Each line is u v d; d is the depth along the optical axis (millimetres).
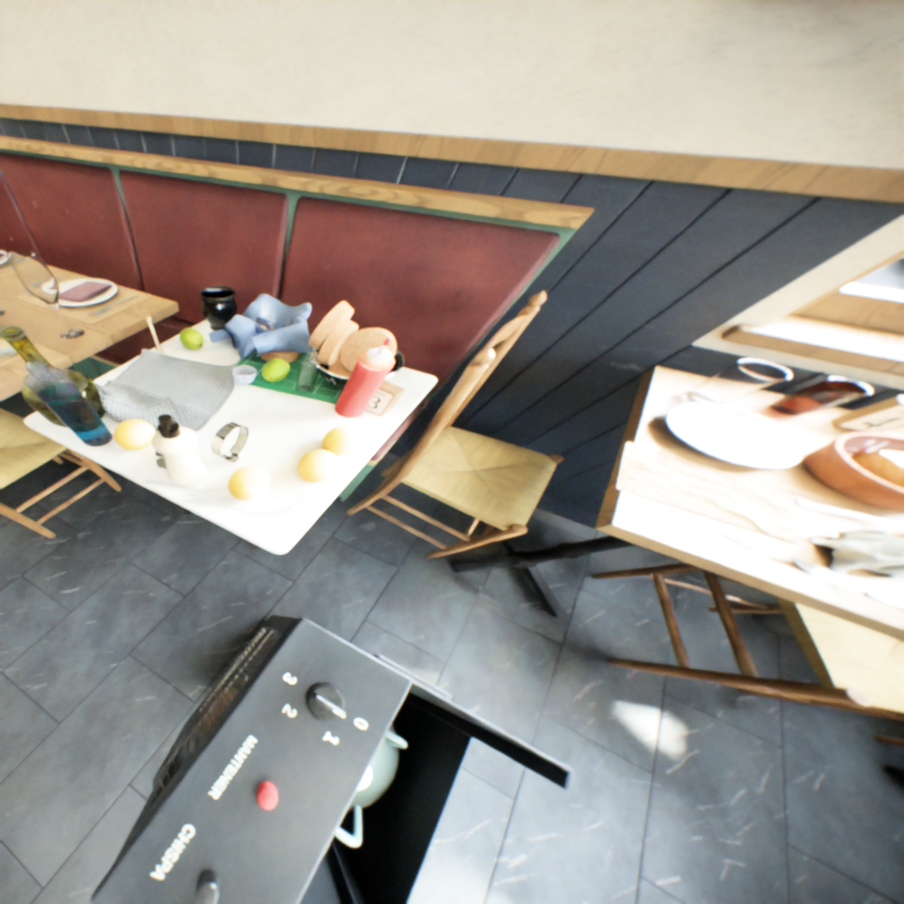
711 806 810
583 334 762
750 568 442
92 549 1233
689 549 458
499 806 814
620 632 1045
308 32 594
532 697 946
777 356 644
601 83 496
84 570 1185
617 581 1141
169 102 789
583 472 1076
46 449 967
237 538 1253
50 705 947
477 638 1039
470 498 845
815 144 456
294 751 356
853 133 437
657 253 605
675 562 1179
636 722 910
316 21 579
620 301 683
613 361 777
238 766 349
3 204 1309
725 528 477
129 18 698
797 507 497
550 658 1004
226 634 1054
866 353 570
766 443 558
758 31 415
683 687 957
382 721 371
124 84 804
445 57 545
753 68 434
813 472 527
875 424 566
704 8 419
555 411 949
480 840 780
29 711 939
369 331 567
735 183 500
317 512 500
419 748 636
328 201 767
